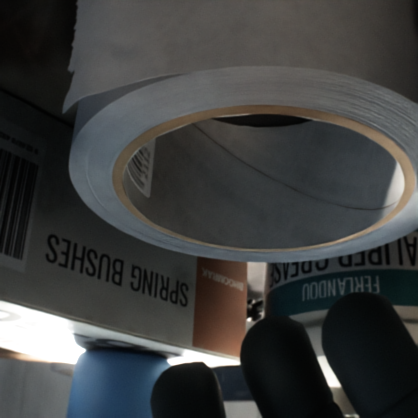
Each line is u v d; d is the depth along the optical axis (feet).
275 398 0.310
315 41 0.323
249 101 0.351
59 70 0.576
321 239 0.575
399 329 0.274
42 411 3.997
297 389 0.307
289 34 0.324
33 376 4.259
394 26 0.352
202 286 0.799
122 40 0.352
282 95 0.340
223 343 0.806
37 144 0.633
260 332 0.326
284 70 0.317
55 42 0.534
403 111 0.344
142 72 0.335
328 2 0.337
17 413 4.291
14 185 0.597
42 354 0.926
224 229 0.604
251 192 0.625
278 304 0.730
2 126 0.601
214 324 0.800
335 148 0.598
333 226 0.570
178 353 0.782
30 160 0.621
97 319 0.644
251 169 0.636
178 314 0.749
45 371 4.135
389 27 0.349
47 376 4.090
